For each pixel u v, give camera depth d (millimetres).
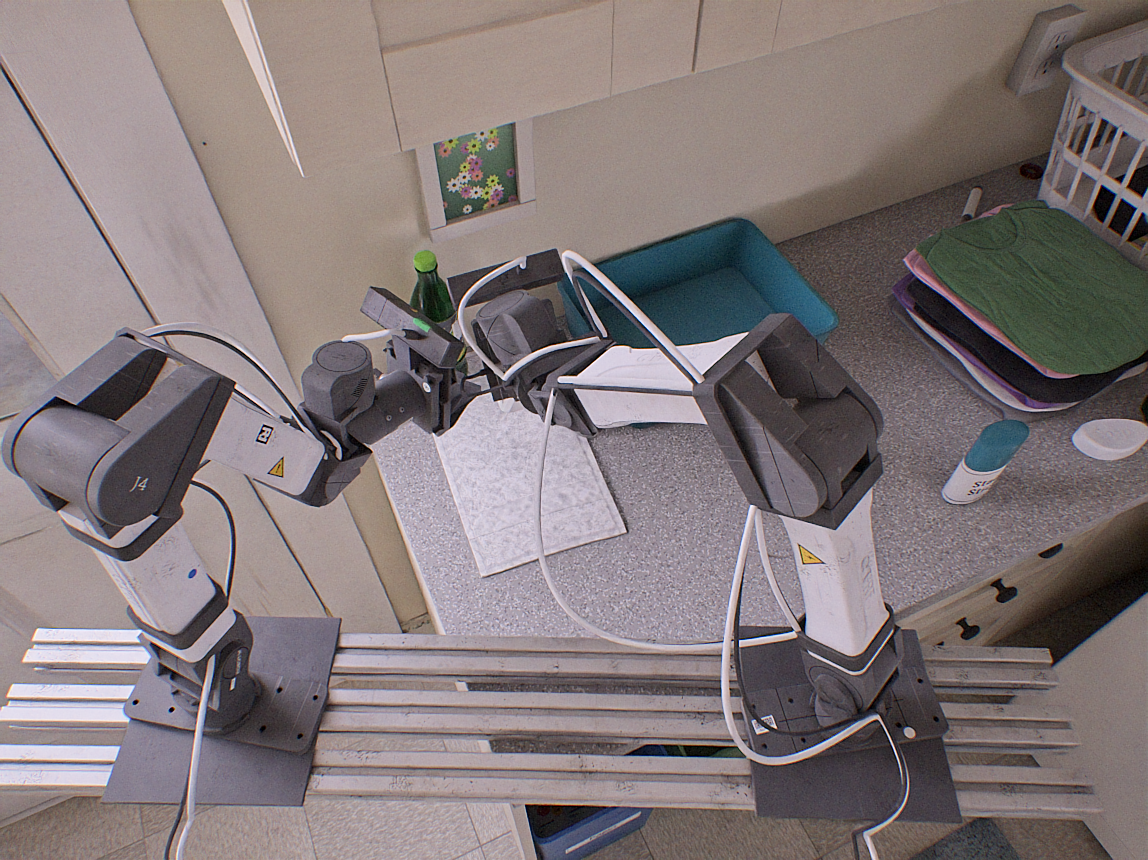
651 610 962
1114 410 1137
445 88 552
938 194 1421
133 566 619
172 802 797
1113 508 1044
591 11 556
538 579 987
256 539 1347
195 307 949
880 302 1265
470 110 572
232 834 1662
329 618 909
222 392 602
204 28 756
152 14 730
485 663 883
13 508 1081
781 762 666
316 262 995
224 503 746
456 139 942
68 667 897
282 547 1394
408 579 1655
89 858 1639
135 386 606
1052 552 1125
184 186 838
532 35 550
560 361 777
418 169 941
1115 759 1481
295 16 479
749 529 627
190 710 781
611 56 589
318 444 769
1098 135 1519
